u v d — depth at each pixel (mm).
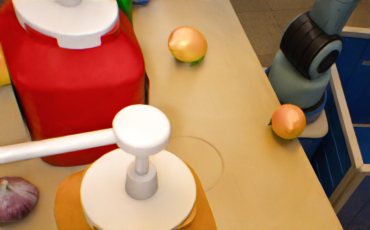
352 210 1439
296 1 2668
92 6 543
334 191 1373
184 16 904
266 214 717
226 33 911
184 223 440
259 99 842
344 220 1495
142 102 633
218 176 731
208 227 481
